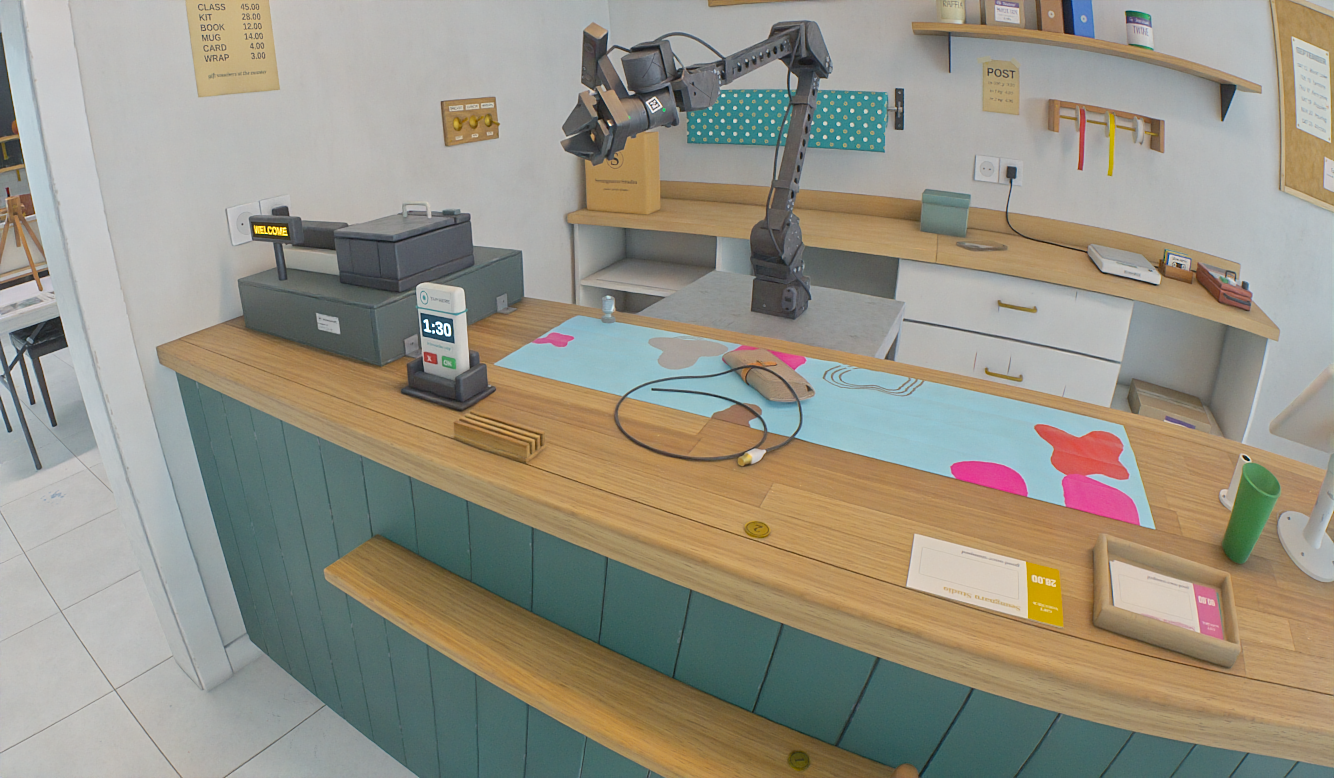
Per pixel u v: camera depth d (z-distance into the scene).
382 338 1.046
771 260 1.159
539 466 0.719
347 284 1.160
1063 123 1.249
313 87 1.456
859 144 1.687
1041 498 0.465
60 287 1.226
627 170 2.126
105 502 2.477
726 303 1.240
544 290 2.282
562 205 2.275
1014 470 0.519
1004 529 0.450
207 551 1.485
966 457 0.566
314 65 1.445
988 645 0.345
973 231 1.548
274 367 1.113
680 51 2.169
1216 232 0.853
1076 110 1.157
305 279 1.234
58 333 3.168
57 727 1.422
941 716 0.397
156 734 1.405
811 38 0.971
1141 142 0.992
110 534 2.260
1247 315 0.642
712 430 0.732
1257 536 0.206
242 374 1.099
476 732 0.954
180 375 1.328
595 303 2.492
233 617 1.573
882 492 0.555
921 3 1.481
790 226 1.055
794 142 1.070
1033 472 0.505
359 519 0.989
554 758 0.825
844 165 1.872
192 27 1.219
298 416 0.961
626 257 2.612
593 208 2.276
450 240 1.126
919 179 1.689
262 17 1.323
